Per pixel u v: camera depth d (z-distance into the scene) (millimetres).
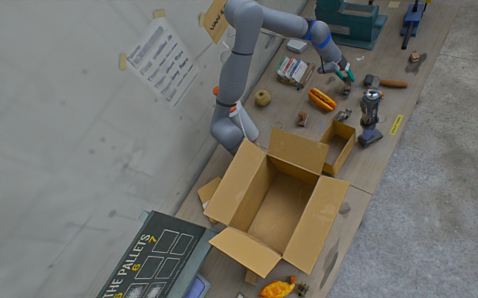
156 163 1110
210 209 941
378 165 1102
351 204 1076
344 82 1255
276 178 1220
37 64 666
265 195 1195
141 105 951
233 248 888
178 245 947
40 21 641
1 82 624
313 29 952
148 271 863
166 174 1182
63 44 695
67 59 715
